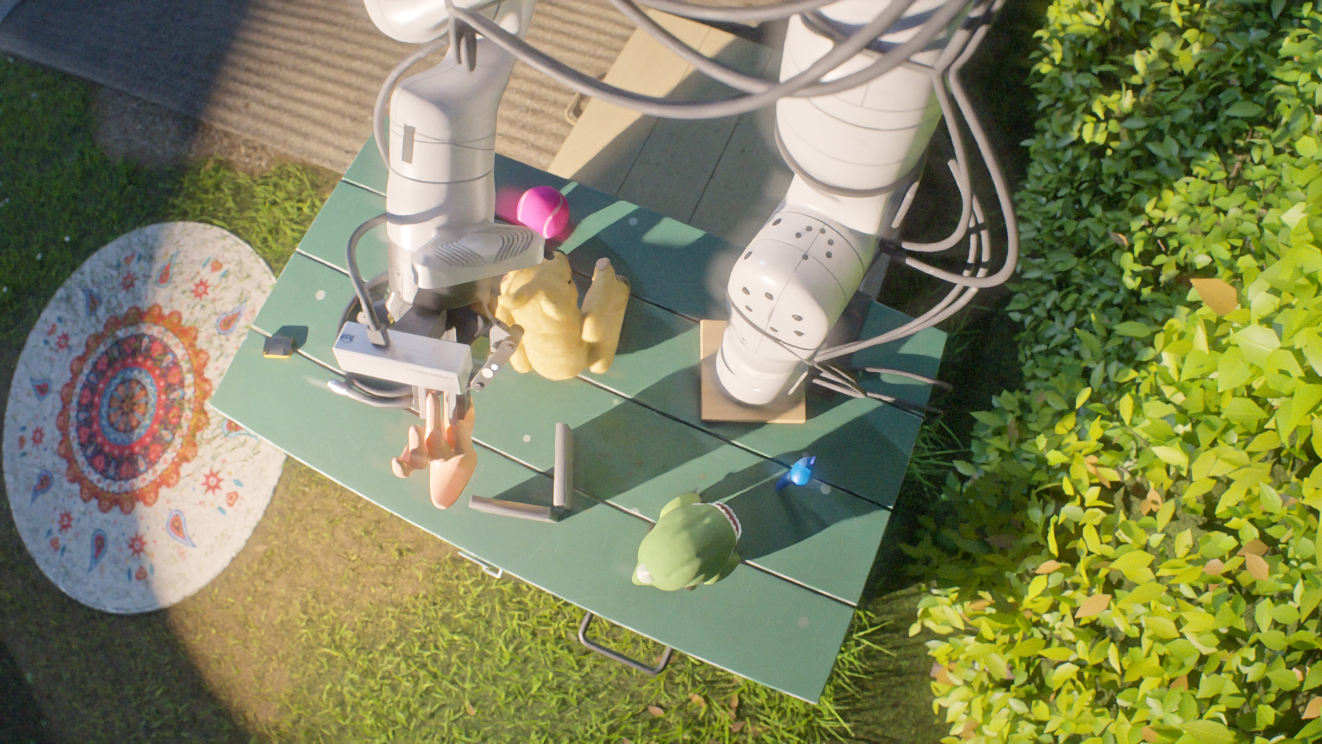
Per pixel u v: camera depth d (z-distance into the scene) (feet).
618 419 2.646
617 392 2.681
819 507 2.555
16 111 5.410
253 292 4.727
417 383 1.427
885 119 1.014
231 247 4.846
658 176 4.960
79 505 4.187
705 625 2.419
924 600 3.756
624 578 2.466
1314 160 1.739
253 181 5.056
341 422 2.618
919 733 3.926
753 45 5.372
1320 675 1.134
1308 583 1.320
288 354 2.679
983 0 0.750
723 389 2.619
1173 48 2.811
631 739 3.911
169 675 3.880
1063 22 3.420
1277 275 1.723
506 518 2.523
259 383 2.658
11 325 4.644
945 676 3.207
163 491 4.256
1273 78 2.473
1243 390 1.913
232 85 5.363
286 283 2.797
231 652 3.966
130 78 5.444
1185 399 2.210
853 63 0.953
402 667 4.002
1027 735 2.313
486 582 4.187
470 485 2.557
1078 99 3.457
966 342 4.733
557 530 2.514
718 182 4.954
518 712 3.944
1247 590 1.940
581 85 0.975
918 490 4.127
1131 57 3.128
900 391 2.697
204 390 4.491
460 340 1.635
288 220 4.944
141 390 4.478
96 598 3.980
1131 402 2.555
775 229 1.689
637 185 4.934
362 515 4.290
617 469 2.588
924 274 4.886
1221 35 2.468
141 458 4.321
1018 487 2.971
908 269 4.892
